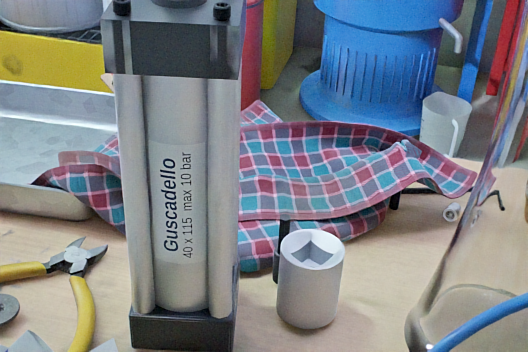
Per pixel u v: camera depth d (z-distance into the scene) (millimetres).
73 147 561
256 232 454
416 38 2166
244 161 488
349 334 410
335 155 516
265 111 576
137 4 304
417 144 521
